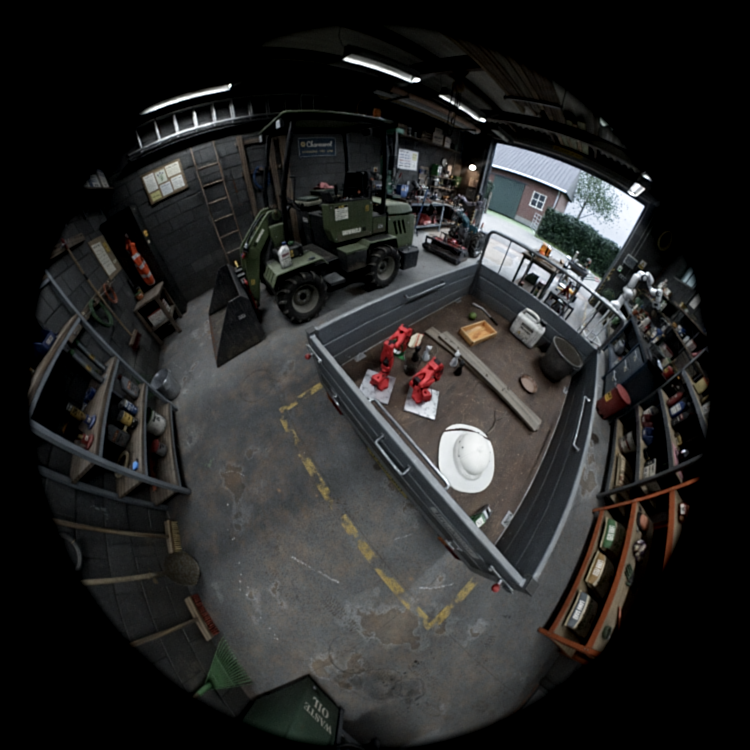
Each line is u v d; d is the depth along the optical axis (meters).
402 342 0.954
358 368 1.169
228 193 1.942
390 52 0.861
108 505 0.546
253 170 2.010
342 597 0.897
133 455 0.806
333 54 0.879
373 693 0.506
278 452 1.413
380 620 0.815
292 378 1.796
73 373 0.553
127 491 0.678
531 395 1.087
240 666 0.514
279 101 1.364
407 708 0.423
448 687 0.495
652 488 0.612
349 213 1.792
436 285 1.270
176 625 0.465
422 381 0.880
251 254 1.686
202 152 1.351
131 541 0.580
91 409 0.586
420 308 1.345
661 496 0.546
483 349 1.294
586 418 0.676
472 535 0.460
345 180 1.937
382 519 1.185
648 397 0.996
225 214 2.247
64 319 0.485
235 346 1.861
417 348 1.126
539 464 0.839
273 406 1.630
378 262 2.280
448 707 0.394
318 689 0.481
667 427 0.615
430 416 0.989
